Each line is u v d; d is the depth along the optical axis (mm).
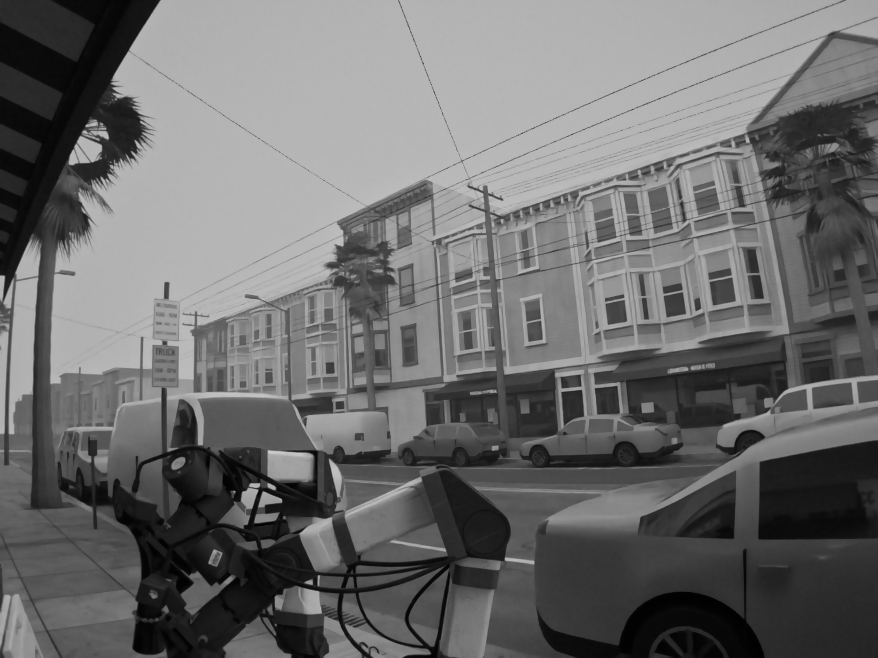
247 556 630
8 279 2758
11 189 2081
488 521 652
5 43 1276
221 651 641
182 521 740
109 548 6138
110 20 1172
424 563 638
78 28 1239
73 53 1327
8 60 1341
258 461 870
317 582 993
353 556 652
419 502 669
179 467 734
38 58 1340
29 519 7708
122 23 1148
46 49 1307
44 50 1310
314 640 919
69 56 1338
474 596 652
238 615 627
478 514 653
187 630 594
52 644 3032
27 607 3678
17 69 1380
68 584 4456
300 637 913
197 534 664
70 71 1396
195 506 758
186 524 739
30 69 1382
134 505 666
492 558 654
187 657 604
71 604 3900
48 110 1569
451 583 666
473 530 649
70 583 4496
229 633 585
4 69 1377
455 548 639
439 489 655
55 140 1668
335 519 667
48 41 1278
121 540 6665
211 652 601
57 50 1313
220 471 777
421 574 604
